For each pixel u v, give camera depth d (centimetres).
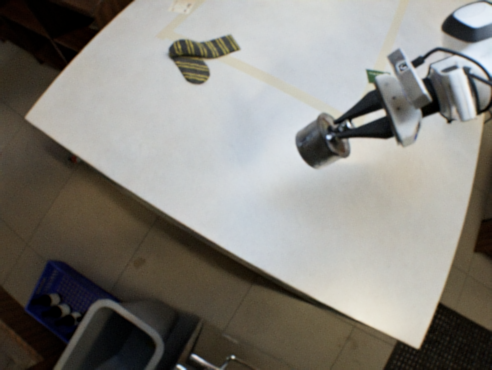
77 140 67.0
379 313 59.2
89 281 135.7
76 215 147.2
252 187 66.0
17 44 167.2
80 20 125.9
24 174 151.7
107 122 68.8
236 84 73.6
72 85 71.6
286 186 66.5
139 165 66.0
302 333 136.9
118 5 88.3
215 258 145.7
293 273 61.1
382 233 64.5
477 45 30.9
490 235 144.5
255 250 62.1
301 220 64.5
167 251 145.3
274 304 140.6
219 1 82.9
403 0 90.4
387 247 63.6
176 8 81.1
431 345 135.1
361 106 41.7
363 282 61.1
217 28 79.2
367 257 62.8
